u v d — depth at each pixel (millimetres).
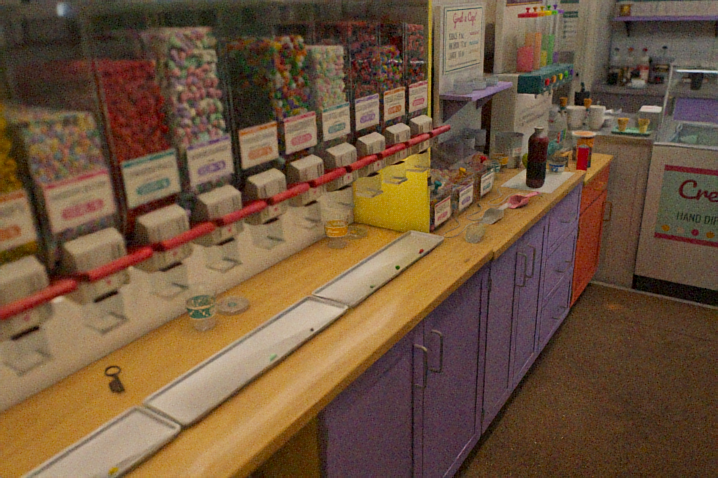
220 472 1120
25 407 1320
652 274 3551
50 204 980
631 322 3298
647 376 2840
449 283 1812
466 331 2029
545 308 2811
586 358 2993
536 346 2801
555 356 3018
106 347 1499
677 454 2364
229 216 1206
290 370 1418
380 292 1772
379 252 2022
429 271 1894
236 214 1220
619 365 2929
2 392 1301
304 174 1467
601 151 3503
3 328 920
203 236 1265
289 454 1467
